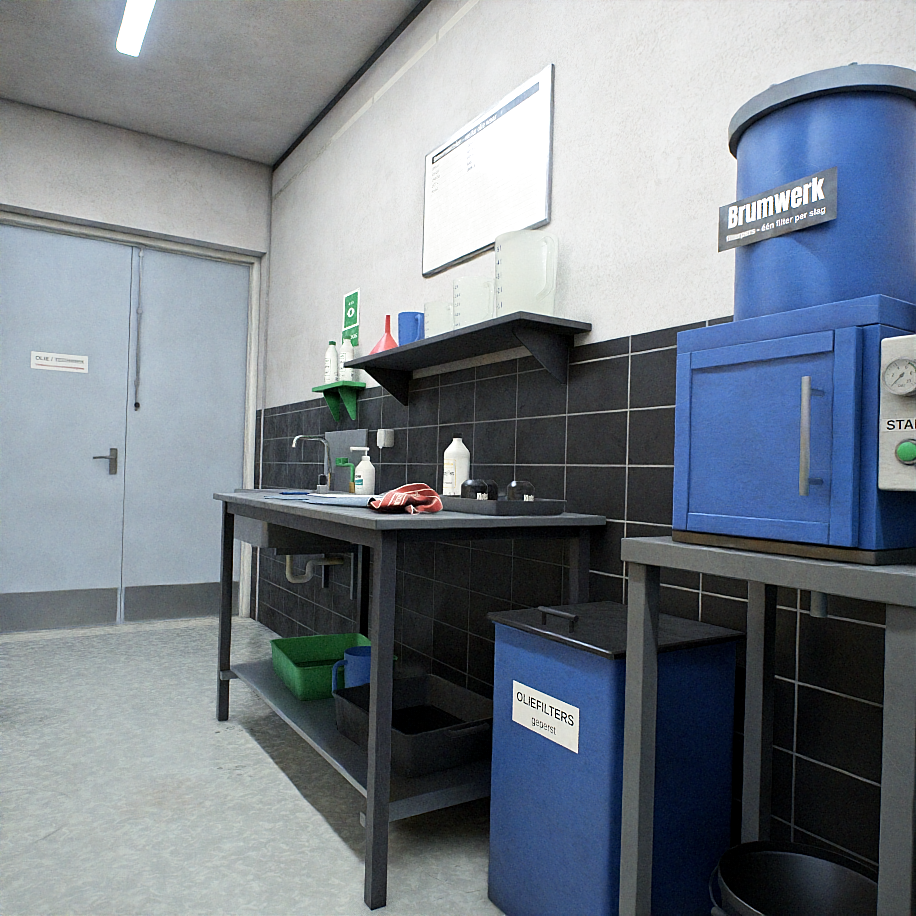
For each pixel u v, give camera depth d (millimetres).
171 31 3267
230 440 4775
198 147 4460
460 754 1910
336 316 3697
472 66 2649
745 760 1438
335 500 2100
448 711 2253
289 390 4289
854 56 1429
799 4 1534
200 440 4673
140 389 4478
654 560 1203
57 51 3446
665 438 1809
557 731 1489
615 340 1969
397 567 3025
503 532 1826
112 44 3379
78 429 4297
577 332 2091
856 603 1389
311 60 3475
